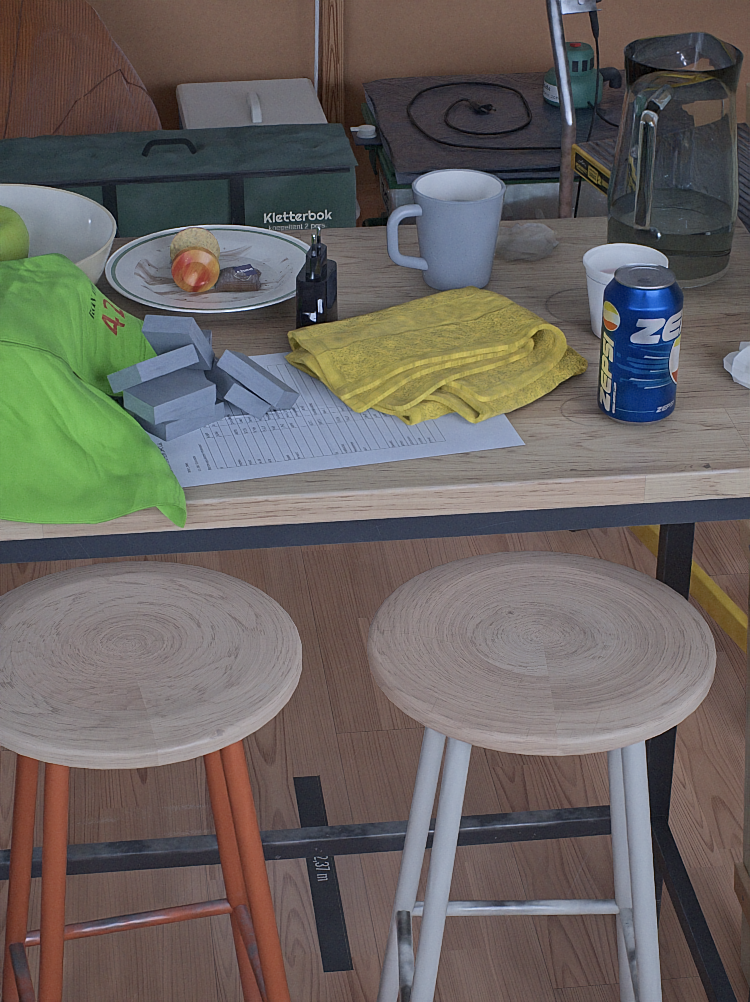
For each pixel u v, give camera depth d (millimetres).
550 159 3889
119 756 1833
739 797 2840
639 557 3367
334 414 1767
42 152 3487
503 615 2014
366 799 2833
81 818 2795
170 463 1694
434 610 2018
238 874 2256
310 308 1861
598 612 2018
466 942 2592
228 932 2605
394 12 4533
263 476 1677
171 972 2543
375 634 1991
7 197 2014
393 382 1770
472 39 4582
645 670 1934
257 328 1911
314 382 1818
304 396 1795
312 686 3057
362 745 2936
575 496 1685
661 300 1696
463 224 1933
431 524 1722
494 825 2425
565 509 1731
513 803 2827
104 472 1672
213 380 1757
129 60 4483
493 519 1727
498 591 2049
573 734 1857
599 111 4113
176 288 1972
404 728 2971
